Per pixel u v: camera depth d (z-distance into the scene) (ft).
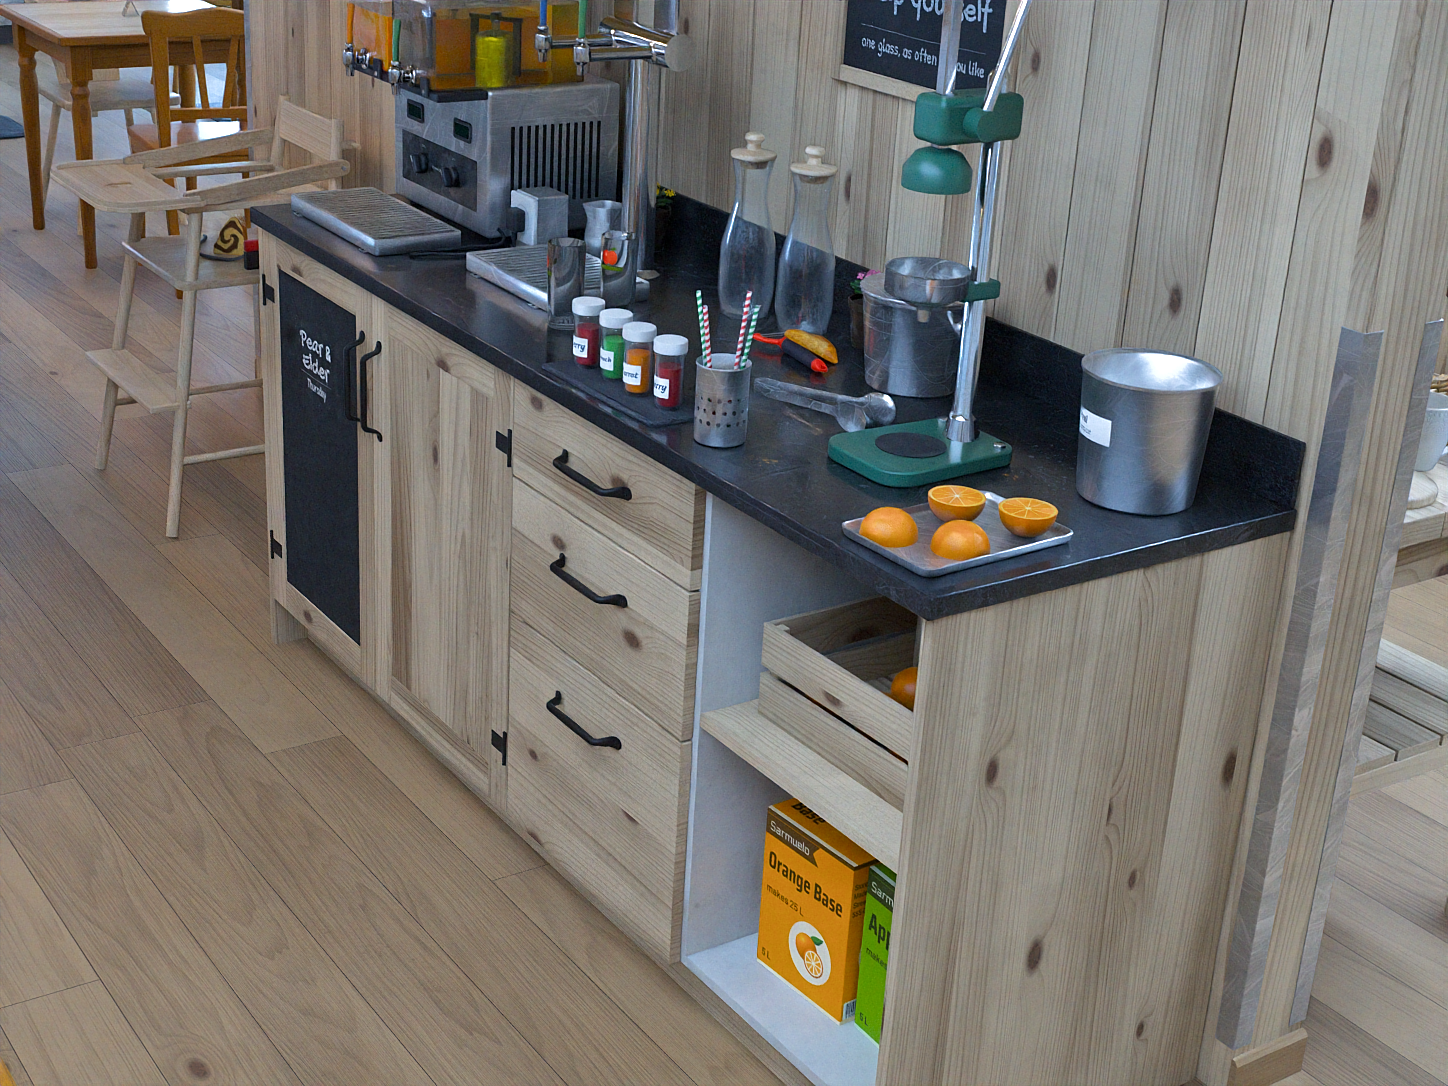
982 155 8.566
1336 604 8.778
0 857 11.022
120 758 12.088
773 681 9.206
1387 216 8.061
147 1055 9.526
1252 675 8.922
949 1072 8.688
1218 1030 9.619
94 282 21.280
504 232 11.989
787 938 9.586
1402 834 12.096
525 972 10.307
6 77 31.301
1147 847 8.928
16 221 23.393
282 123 15.874
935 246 10.349
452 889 10.977
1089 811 8.604
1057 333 9.717
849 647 9.727
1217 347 8.895
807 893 9.386
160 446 16.936
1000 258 9.959
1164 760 8.776
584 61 10.593
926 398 9.773
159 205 14.368
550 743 10.485
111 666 13.186
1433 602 15.371
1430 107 7.966
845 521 8.245
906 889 8.110
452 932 10.600
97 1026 9.707
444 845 11.387
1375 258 8.123
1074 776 8.464
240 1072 9.448
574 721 10.221
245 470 16.537
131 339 19.563
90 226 21.574
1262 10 8.376
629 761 9.818
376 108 15.493
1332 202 8.251
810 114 11.022
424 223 11.983
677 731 9.388
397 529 11.654
